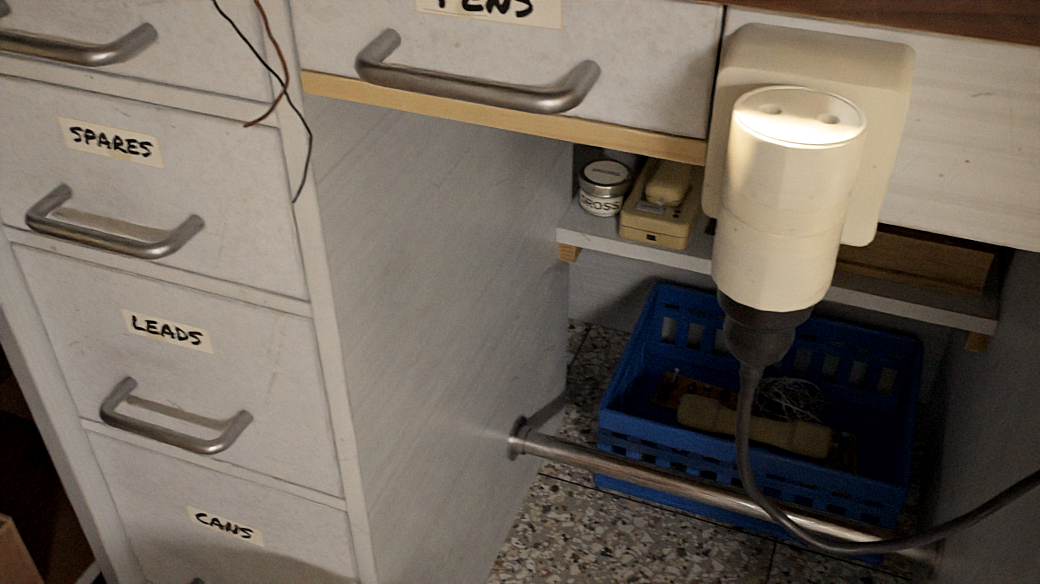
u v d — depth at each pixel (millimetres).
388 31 457
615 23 417
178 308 644
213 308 630
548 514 1127
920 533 439
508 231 870
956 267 913
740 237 347
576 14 421
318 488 709
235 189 559
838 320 1232
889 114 355
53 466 952
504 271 884
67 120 575
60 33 537
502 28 438
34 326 709
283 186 544
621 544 1094
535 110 410
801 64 366
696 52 412
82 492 798
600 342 1354
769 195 330
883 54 372
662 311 1273
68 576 855
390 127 607
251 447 709
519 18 432
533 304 998
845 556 1078
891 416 1230
